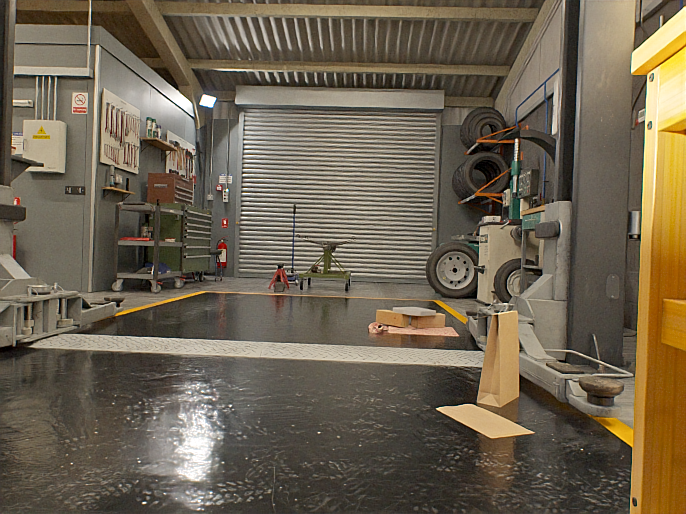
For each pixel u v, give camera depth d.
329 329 3.282
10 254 2.677
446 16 6.205
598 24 2.338
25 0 6.402
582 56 2.348
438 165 8.135
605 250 2.344
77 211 5.069
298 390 1.856
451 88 7.998
